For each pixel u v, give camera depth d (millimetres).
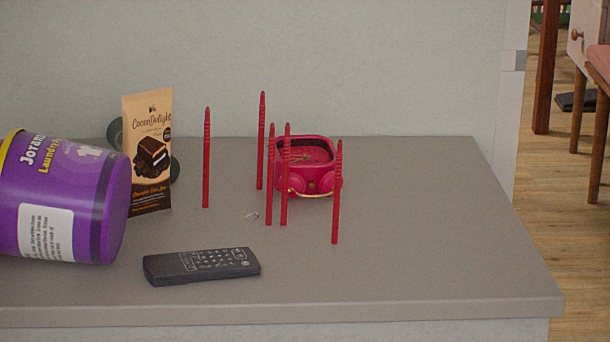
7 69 2500
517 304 2132
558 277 4192
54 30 2486
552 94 5411
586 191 4699
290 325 2115
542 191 4684
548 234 4425
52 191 2073
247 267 2138
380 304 2105
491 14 2567
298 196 2370
